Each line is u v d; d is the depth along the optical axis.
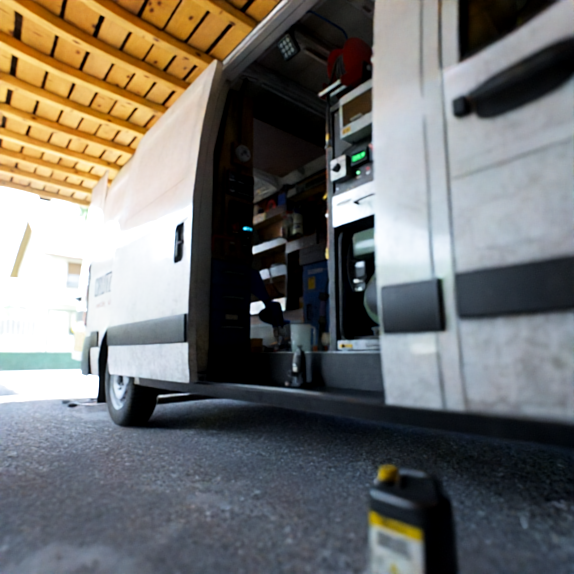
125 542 1.196
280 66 2.905
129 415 2.992
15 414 3.704
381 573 0.922
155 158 2.869
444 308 1.102
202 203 2.419
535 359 0.918
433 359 1.118
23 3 3.311
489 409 1.001
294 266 4.358
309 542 1.209
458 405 1.066
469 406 1.039
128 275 2.835
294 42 2.268
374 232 1.827
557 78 0.931
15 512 1.473
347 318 3.060
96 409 4.124
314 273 3.357
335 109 2.019
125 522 1.348
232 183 2.531
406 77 1.276
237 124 2.667
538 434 0.915
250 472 1.931
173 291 2.234
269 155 3.787
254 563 1.080
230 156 2.601
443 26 1.193
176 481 1.798
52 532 1.295
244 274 2.571
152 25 3.459
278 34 2.260
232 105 2.659
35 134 5.101
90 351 3.757
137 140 5.243
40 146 5.215
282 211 4.426
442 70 1.168
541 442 0.911
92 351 3.705
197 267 2.144
